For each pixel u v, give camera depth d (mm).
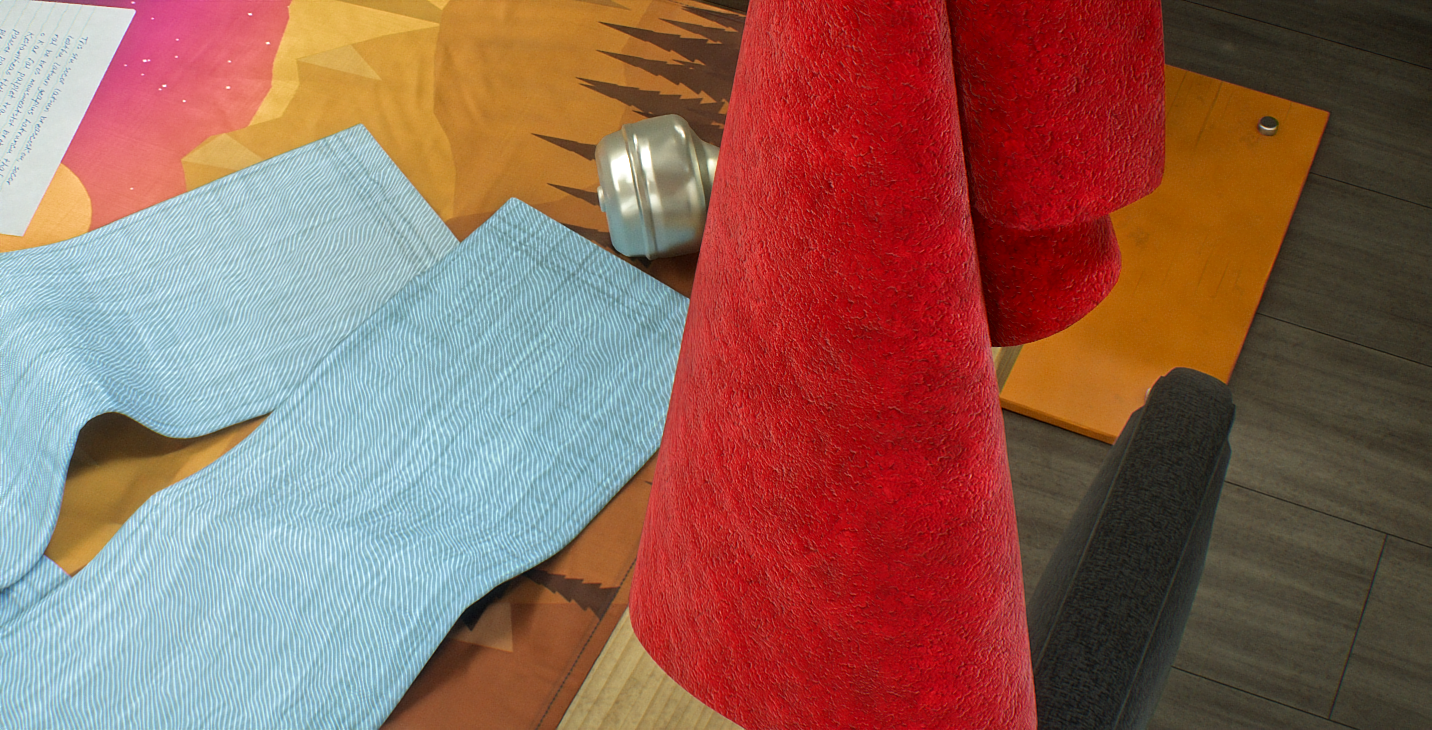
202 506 824
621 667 779
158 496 833
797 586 447
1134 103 392
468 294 901
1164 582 604
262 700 775
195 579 807
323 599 788
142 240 940
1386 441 1810
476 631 794
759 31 407
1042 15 376
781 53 398
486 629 794
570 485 832
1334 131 2067
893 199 390
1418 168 2024
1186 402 642
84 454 865
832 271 406
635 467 837
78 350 860
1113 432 1830
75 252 935
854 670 446
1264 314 1919
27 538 827
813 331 416
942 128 384
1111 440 1831
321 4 1041
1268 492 1787
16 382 854
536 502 828
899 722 448
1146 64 392
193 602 803
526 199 942
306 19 1034
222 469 847
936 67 377
